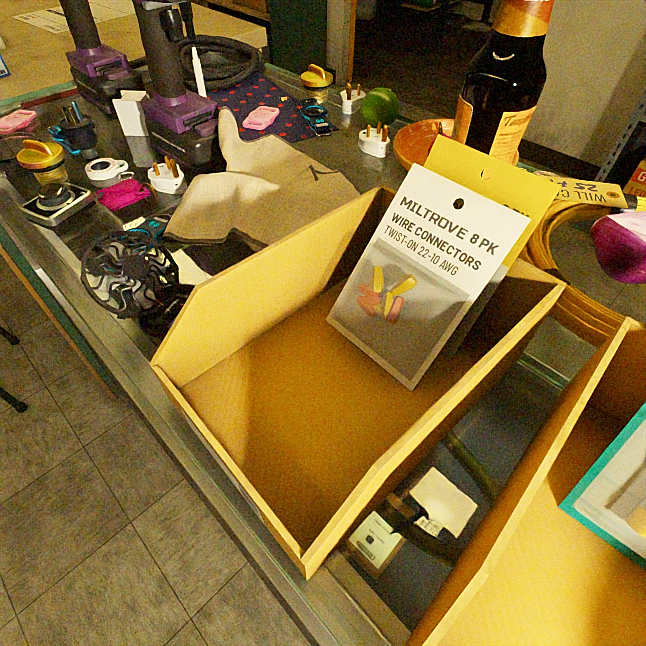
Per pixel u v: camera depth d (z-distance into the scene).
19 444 1.295
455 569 0.235
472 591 0.173
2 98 0.706
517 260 0.297
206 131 0.509
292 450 0.293
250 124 0.617
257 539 0.262
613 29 1.856
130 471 1.239
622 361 0.278
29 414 1.363
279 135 0.612
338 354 0.348
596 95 2.030
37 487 1.209
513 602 0.235
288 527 0.261
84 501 1.183
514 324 0.329
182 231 0.452
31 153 0.501
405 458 0.235
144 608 1.018
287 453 0.292
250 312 0.334
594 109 2.067
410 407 0.315
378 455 0.291
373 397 0.321
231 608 1.018
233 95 0.708
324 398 0.321
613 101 1.995
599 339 0.344
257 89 0.725
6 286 1.753
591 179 2.241
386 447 0.295
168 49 0.479
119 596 1.035
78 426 1.334
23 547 1.107
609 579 0.242
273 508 0.268
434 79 3.239
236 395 0.323
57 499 1.187
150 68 0.502
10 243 0.836
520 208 0.289
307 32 2.861
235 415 0.311
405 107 2.905
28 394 1.412
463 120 0.375
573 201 0.447
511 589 0.239
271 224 0.433
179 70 0.504
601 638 0.224
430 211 0.315
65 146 0.589
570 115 2.155
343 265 0.390
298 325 0.369
